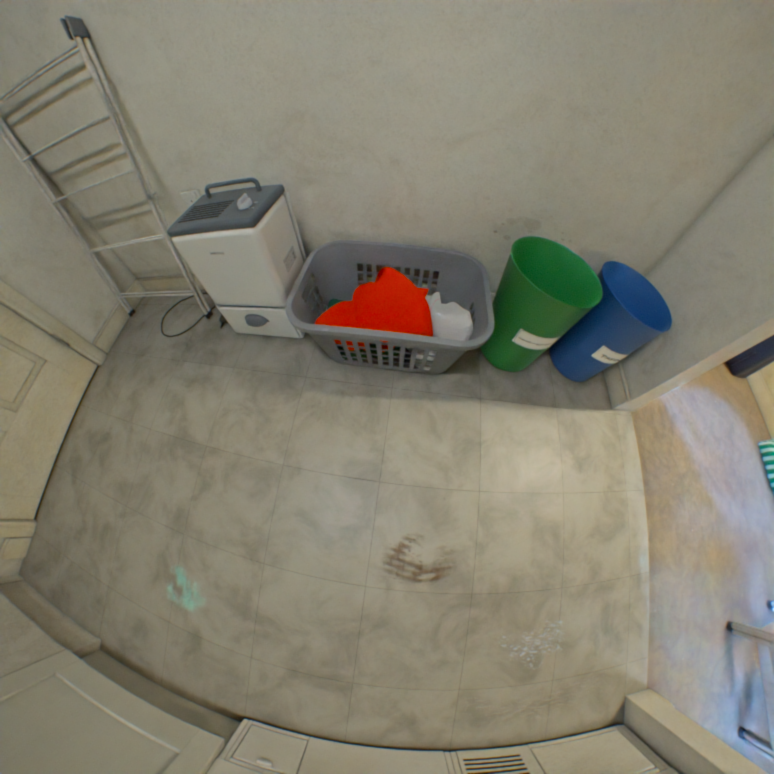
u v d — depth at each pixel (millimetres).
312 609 552
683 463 729
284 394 833
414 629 537
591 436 789
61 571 465
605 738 307
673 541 596
